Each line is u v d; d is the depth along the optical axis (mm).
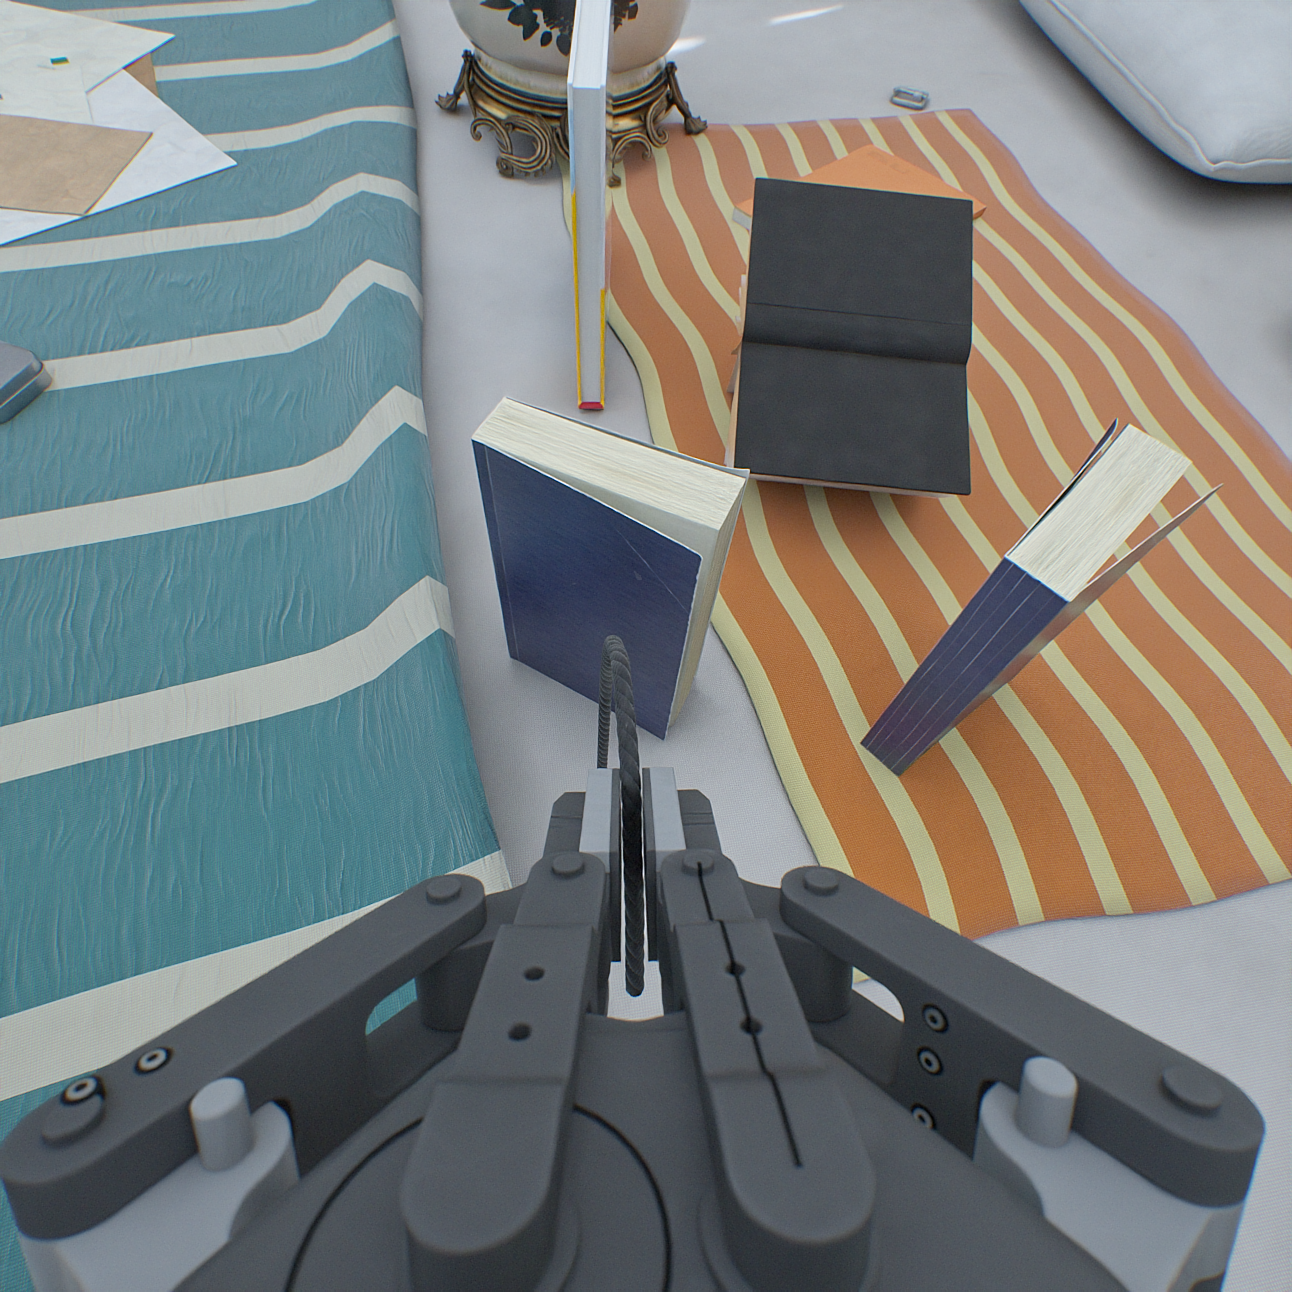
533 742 431
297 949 363
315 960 98
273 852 386
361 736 413
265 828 392
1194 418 607
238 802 398
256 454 524
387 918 106
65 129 713
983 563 516
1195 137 724
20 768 401
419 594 410
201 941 363
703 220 711
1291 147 713
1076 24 861
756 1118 65
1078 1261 62
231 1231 72
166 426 533
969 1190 68
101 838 385
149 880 376
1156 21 775
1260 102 701
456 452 543
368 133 713
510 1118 66
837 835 410
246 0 888
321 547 479
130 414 537
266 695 431
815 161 780
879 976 98
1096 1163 77
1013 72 921
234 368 566
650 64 713
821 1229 56
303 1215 66
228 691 431
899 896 395
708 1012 81
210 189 685
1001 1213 66
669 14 658
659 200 724
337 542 476
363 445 495
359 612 447
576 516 308
